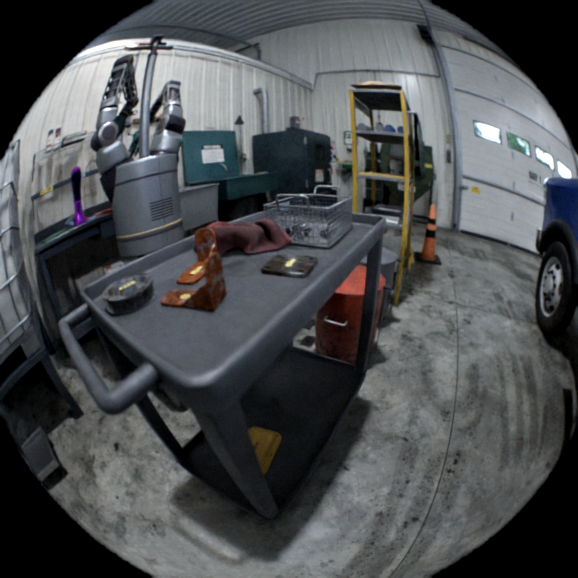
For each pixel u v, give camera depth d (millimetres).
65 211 1343
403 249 1706
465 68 2172
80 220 1199
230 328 340
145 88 713
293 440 810
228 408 247
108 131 678
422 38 2199
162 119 947
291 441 806
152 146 957
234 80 2499
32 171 834
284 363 1187
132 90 858
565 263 921
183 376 210
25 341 597
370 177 1612
